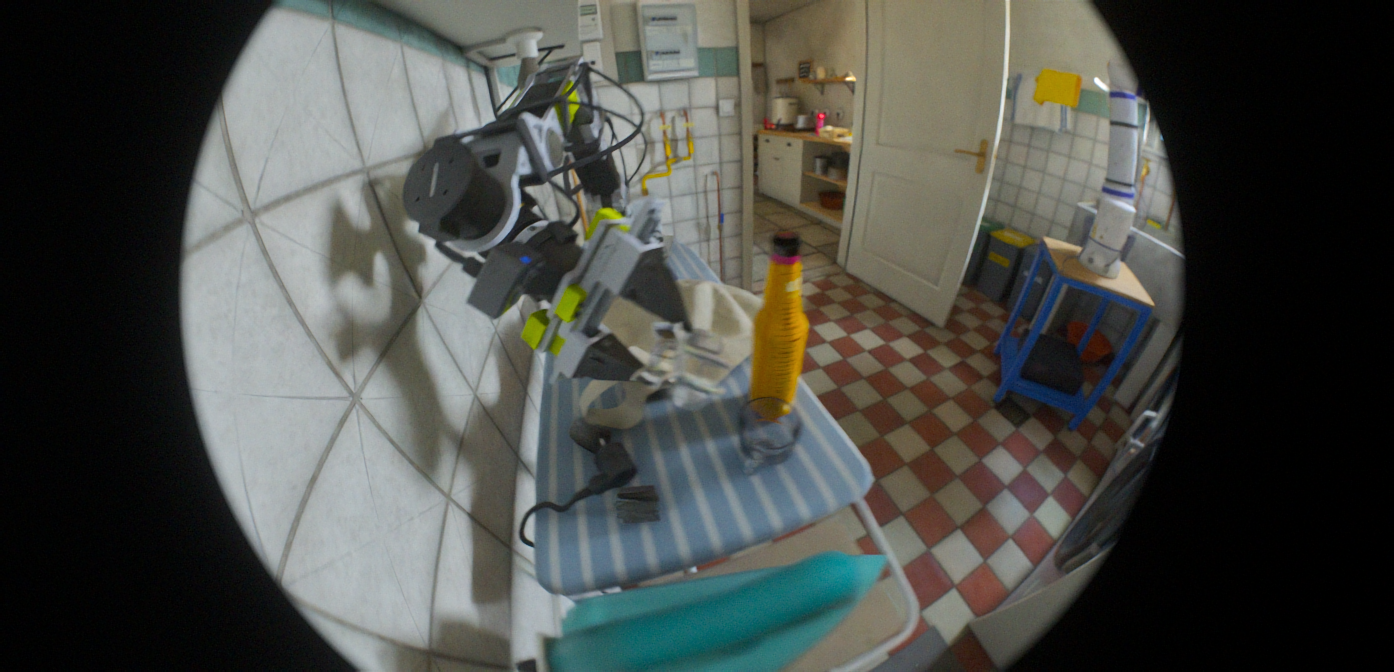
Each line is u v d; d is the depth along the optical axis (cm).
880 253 201.3
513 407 51.0
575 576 23.5
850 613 19.2
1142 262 76.3
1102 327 125.5
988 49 98.4
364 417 19.0
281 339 13.0
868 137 183.0
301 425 13.0
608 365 27.2
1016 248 160.9
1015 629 37.5
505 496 38.2
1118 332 114.2
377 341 22.9
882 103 165.8
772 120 383.2
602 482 29.3
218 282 8.6
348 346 19.2
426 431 26.6
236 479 7.0
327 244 18.4
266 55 10.1
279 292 13.3
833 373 152.2
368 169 24.3
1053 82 101.1
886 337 169.6
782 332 29.9
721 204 185.6
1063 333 144.6
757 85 442.6
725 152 171.2
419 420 26.0
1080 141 118.8
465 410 35.4
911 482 99.1
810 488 29.1
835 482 29.2
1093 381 109.3
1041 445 94.0
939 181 148.0
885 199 185.9
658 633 11.9
